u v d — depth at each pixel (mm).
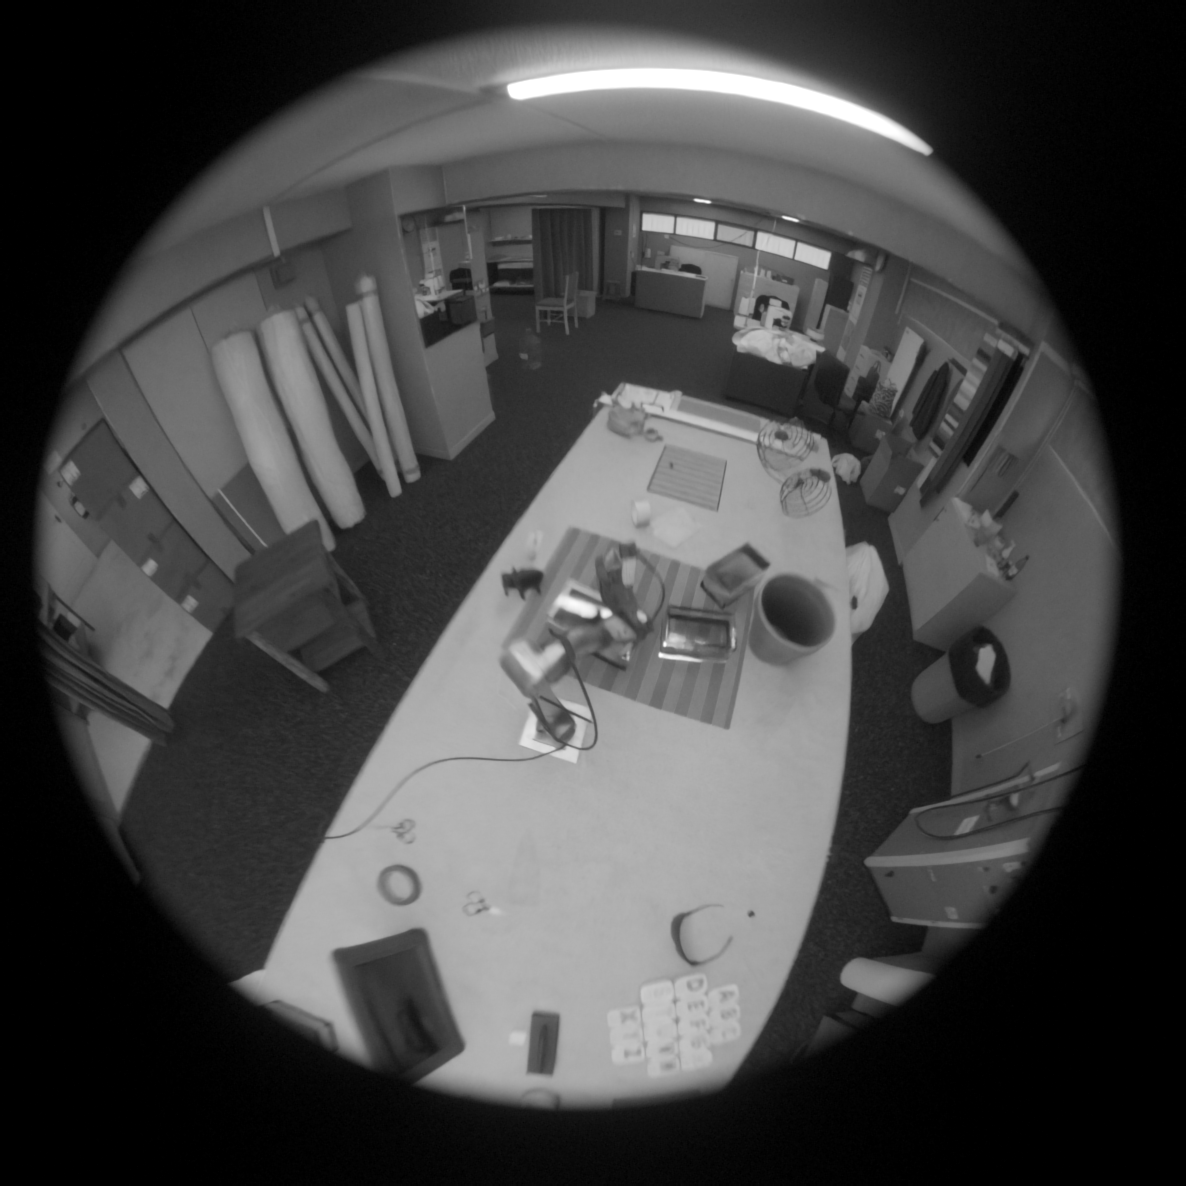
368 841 715
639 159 1220
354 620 1622
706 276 5431
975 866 515
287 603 1301
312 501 2188
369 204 1372
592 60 337
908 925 817
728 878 669
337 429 2620
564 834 765
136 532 1228
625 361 4260
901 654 1838
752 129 676
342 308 2081
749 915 594
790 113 437
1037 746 738
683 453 1655
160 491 1296
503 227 6020
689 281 5247
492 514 2588
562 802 816
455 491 2750
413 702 970
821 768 819
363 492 2793
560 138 1143
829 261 4721
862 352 3520
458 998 465
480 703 976
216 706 1614
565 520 1394
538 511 1425
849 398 3036
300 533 1549
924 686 1546
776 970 479
